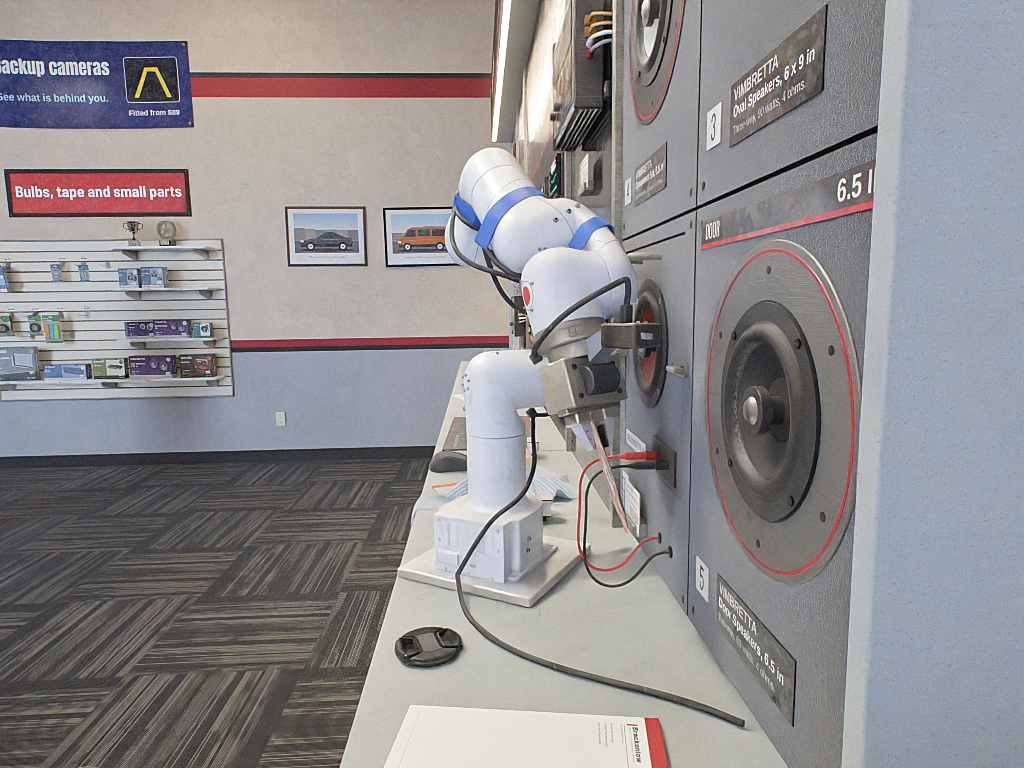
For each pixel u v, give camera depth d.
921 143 0.289
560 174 1.606
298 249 5.105
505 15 2.173
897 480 0.309
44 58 4.847
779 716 0.485
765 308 0.486
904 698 0.325
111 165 4.973
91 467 5.231
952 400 0.305
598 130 1.145
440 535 0.847
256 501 4.245
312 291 5.166
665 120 0.742
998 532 0.315
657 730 0.537
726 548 0.583
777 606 0.484
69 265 5.037
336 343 5.229
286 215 5.061
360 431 5.332
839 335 0.391
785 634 0.472
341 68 4.958
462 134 5.062
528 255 0.719
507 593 0.783
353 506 4.106
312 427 5.309
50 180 4.962
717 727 0.552
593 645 0.686
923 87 0.286
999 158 0.292
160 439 5.265
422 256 5.157
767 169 0.485
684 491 0.700
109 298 5.083
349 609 2.716
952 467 0.310
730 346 0.555
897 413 0.305
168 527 3.770
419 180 5.093
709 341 0.615
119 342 5.131
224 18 4.874
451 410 2.213
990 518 0.314
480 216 0.779
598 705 0.584
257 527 3.744
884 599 0.317
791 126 0.448
